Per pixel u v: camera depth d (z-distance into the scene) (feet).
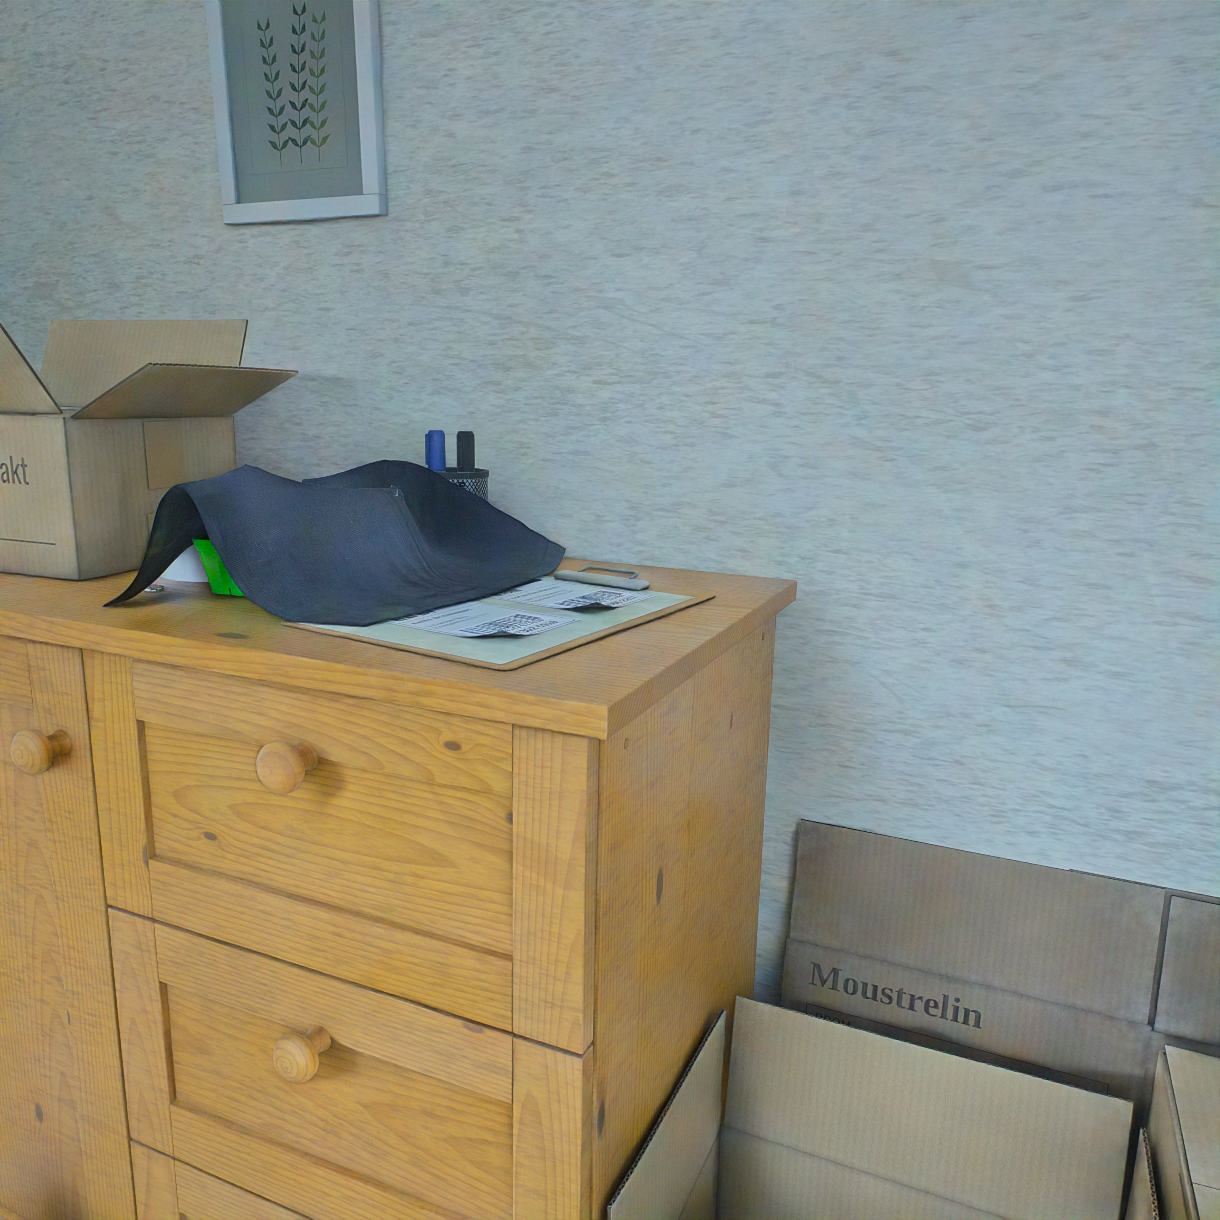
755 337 3.283
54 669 2.656
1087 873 3.162
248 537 2.587
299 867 2.455
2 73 4.441
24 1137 3.198
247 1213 2.759
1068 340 2.909
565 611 2.690
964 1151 2.919
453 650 2.254
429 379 3.829
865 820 3.444
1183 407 2.822
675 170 3.287
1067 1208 2.813
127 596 2.669
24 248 4.591
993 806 3.252
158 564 2.647
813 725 3.456
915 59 2.934
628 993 2.390
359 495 2.945
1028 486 3.028
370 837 2.340
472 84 3.525
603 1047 2.272
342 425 4.040
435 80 3.581
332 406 4.043
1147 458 2.883
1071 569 3.023
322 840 2.406
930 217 2.998
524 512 3.768
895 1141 2.999
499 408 3.728
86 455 2.964
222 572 2.811
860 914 3.442
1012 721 3.177
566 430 3.631
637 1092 2.537
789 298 3.214
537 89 3.430
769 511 3.376
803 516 3.331
